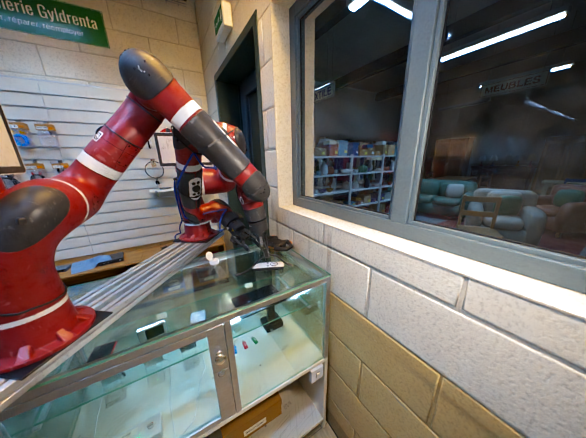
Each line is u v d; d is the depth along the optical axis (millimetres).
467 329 497
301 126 1105
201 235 1175
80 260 2048
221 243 2391
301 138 1122
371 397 825
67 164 1816
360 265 756
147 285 760
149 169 2155
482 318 468
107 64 1828
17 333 458
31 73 1631
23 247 426
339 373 988
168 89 504
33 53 1612
